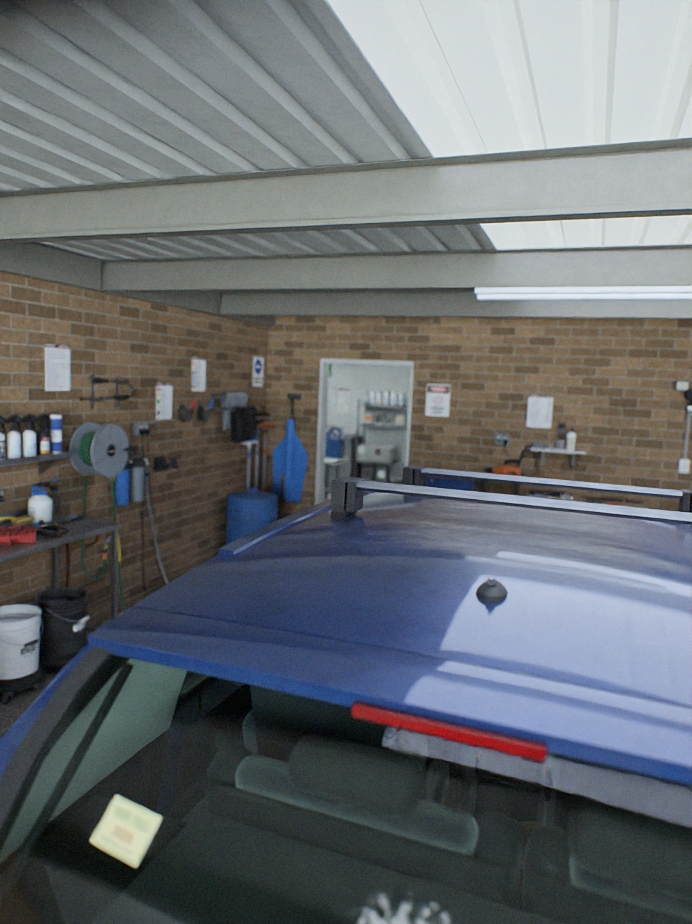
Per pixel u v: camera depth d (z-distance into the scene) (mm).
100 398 4637
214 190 2538
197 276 4307
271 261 4111
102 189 2715
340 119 1894
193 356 5736
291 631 1120
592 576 1354
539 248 3486
